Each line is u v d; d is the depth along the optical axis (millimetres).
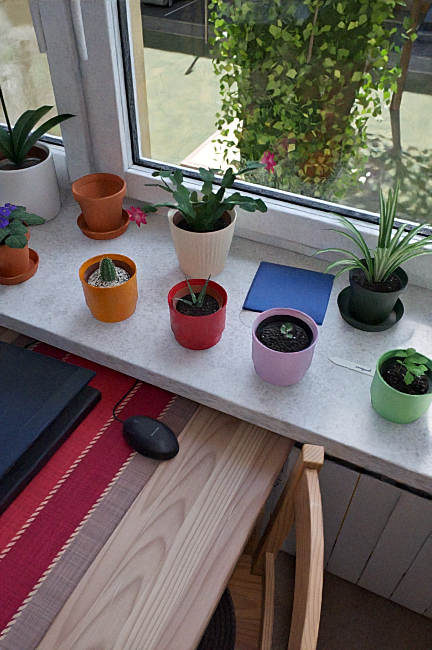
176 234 1001
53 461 855
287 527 879
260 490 823
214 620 950
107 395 953
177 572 733
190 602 705
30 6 961
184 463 856
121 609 698
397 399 776
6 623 683
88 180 1161
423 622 1384
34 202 1159
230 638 929
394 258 884
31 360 933
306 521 706
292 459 1119
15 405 854
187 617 692
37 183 1139
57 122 1127
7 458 773
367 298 925
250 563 1036
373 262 978
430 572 1156
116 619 689
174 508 800
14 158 1138
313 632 595
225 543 763
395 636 1360
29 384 887
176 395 954
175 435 892
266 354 823
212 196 1023
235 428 906
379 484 1043
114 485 825
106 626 683
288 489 809
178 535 770
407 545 1131
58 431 863
